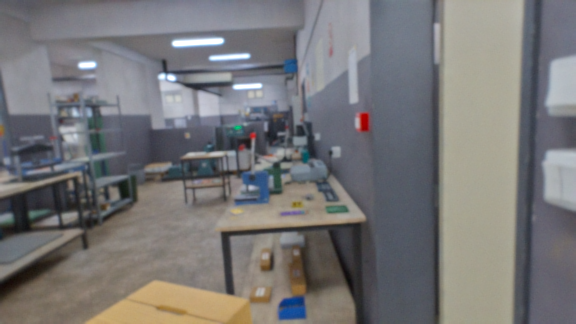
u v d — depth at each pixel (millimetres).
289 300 1972
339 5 2120
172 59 10010
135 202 5915
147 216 5002
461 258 1484
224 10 5138
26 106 4947
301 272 2293
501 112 1402
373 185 1497
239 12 5147
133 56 8466
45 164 3367
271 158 3272
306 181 2564
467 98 1386
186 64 11038
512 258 1498
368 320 1853
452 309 1516
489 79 1380
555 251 496
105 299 2690
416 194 1485
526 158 526
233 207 1948
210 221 4559
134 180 5866
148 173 8500
